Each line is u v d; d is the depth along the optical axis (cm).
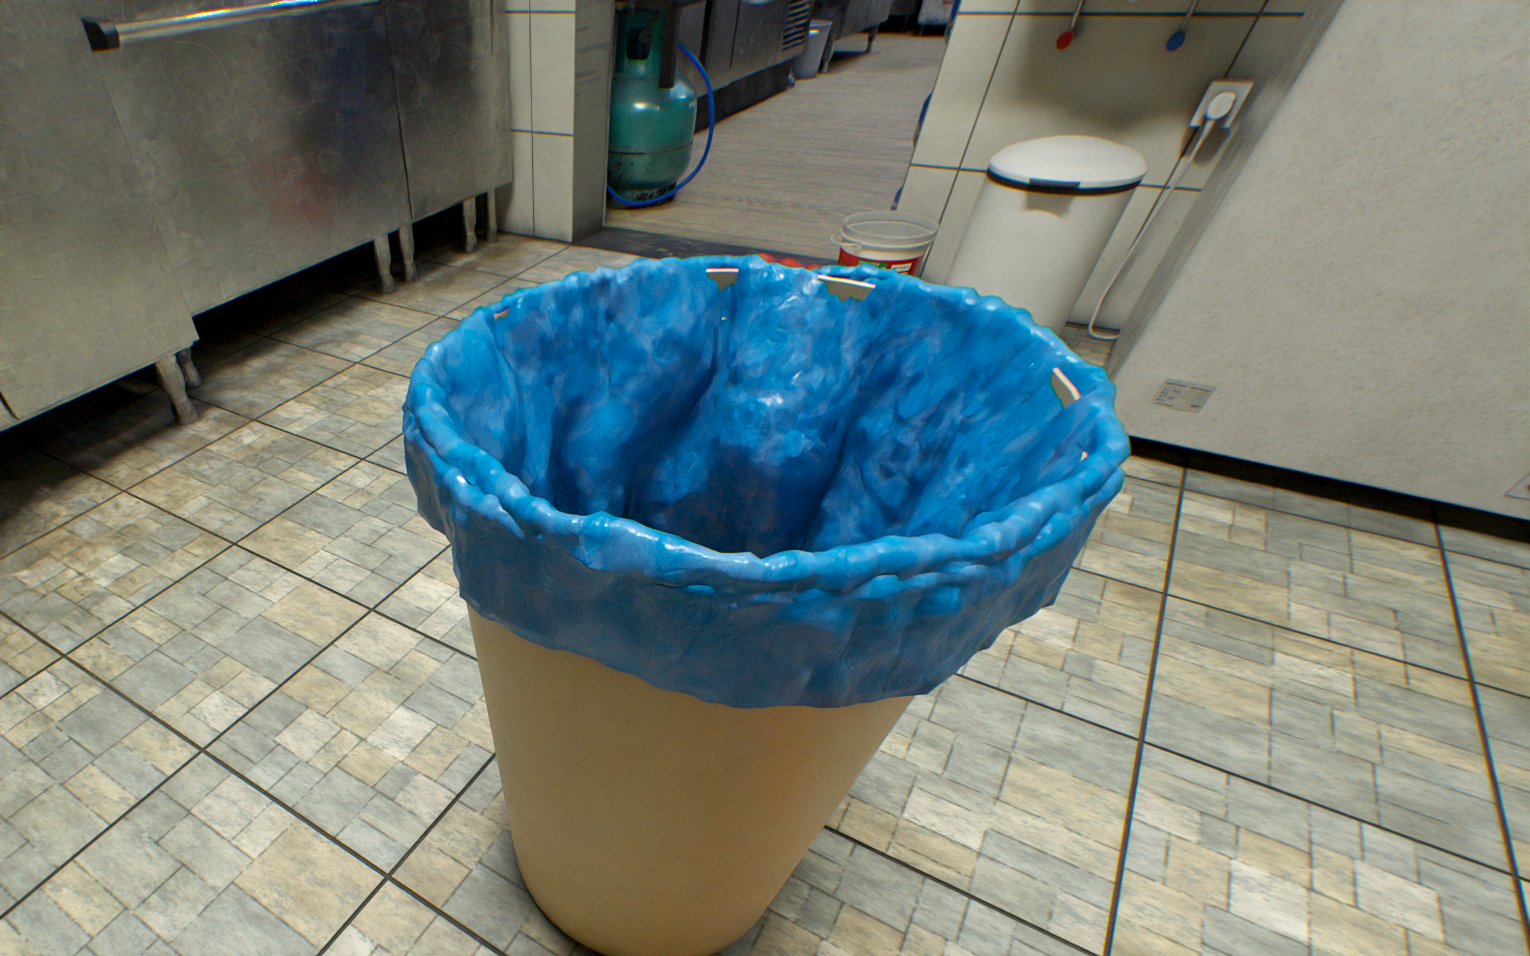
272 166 148.7
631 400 54.0
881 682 31.1
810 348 50.2
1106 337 156.7
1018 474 37.3
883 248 169.7
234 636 105.3
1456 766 80.6
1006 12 139.3
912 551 26.7
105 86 109.5
